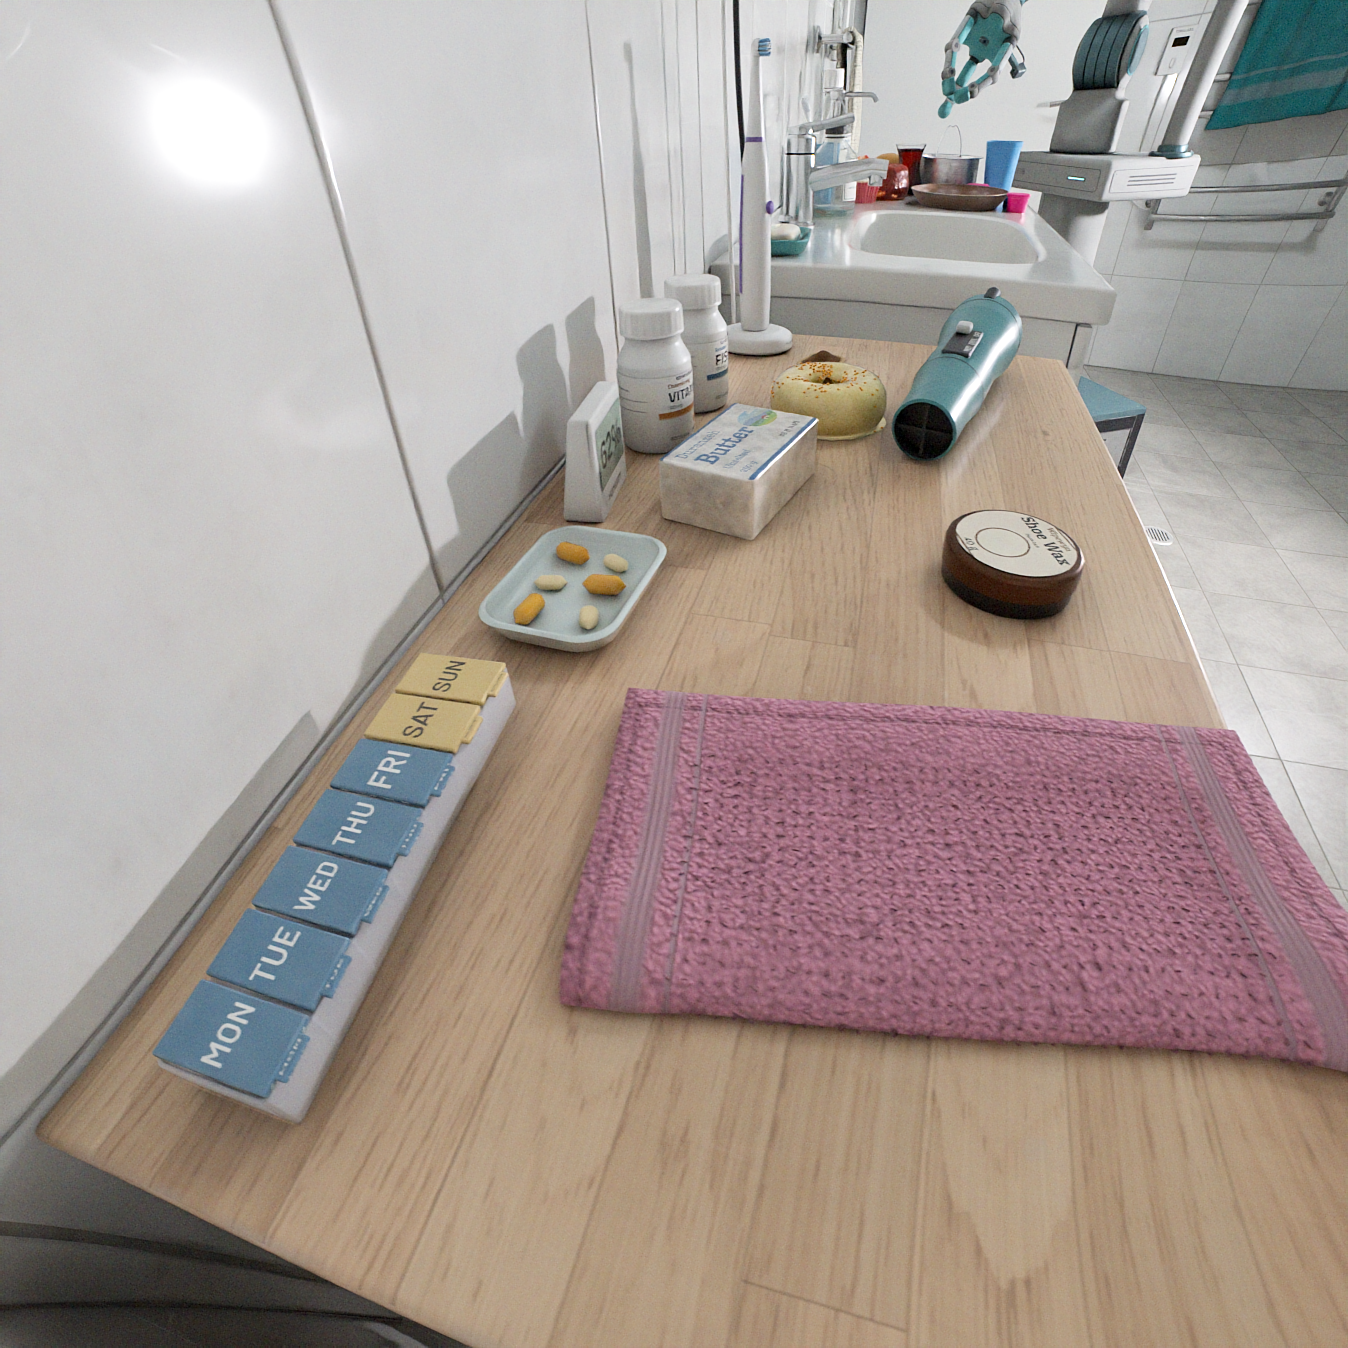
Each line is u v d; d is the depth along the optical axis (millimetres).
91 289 173
